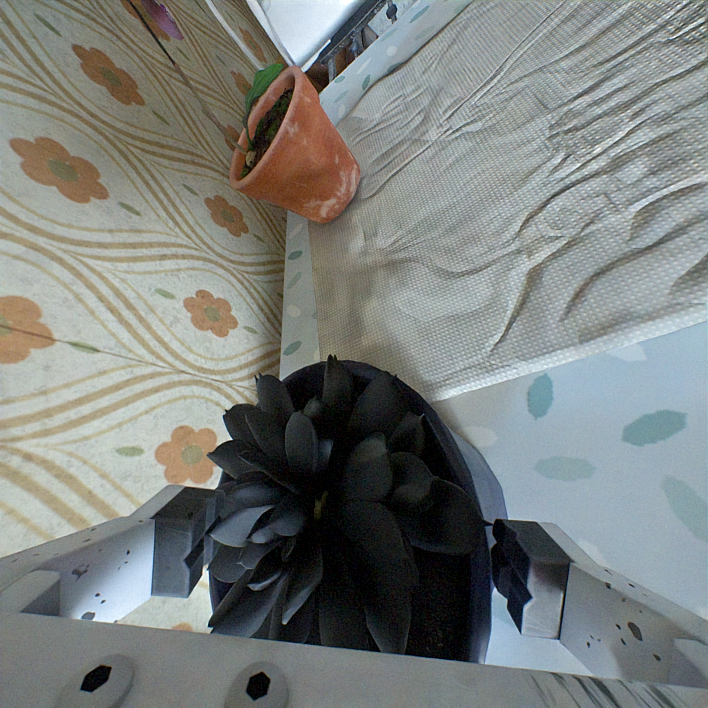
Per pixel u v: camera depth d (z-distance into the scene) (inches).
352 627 2.41
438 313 6.85
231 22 19.38
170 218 11.79
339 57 27.09
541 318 5.56
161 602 8.21
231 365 12.10
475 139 7.79
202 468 10.07
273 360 13.98
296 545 2.98
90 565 2.29
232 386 11.86
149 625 7.87
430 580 3.11
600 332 4.97
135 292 9.96
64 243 8.77
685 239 4.71
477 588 2.43
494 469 5.32
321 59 15.24
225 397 11.49
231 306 12.94
